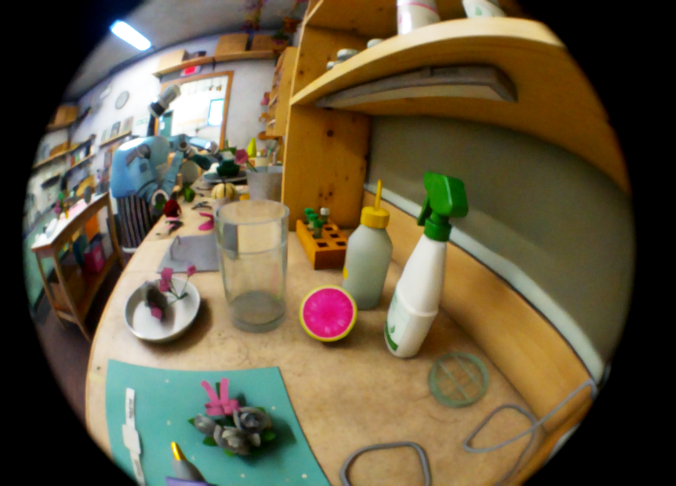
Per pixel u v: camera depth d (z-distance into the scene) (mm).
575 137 74
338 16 334
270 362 279
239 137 2624
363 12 295
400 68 161
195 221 680
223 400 190
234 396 213
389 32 394
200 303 358
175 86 718
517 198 248
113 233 1461
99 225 2148
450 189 214
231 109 2404
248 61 2120
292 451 157
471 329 332
